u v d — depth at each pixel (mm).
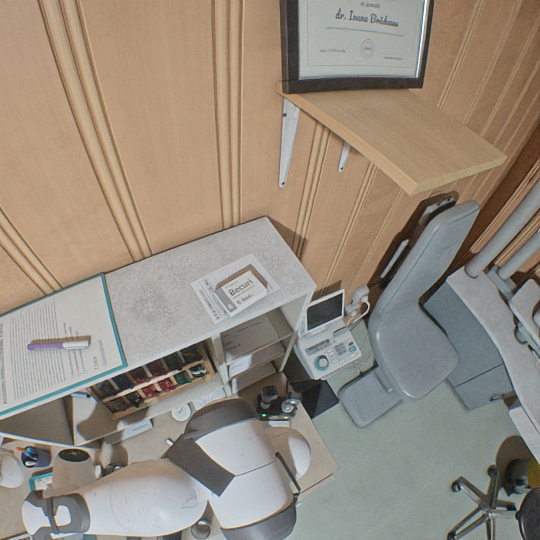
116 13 259
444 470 1448
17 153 321
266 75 428
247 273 576
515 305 1264
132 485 289
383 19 378
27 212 395
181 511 270
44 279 515
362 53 408
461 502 1313
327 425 1642
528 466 1234
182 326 524
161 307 544
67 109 320
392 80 458
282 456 385
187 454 322
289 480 369
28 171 350
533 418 1053
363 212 939
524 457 1435
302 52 369
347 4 340
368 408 1647
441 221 902
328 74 410
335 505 1358
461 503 1310
